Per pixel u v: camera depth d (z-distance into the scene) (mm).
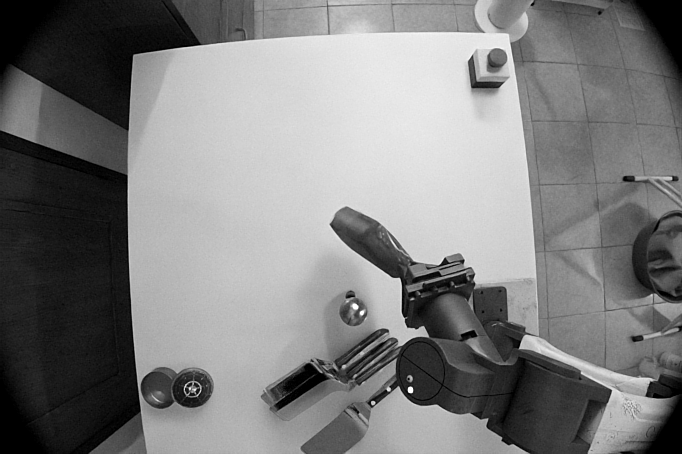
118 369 1161
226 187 696
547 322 1423
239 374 677
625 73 1485
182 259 688
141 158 697
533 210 1447
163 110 703
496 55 633
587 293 1430
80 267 1019
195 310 683
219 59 709
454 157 702
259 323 683
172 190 695
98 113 1117
